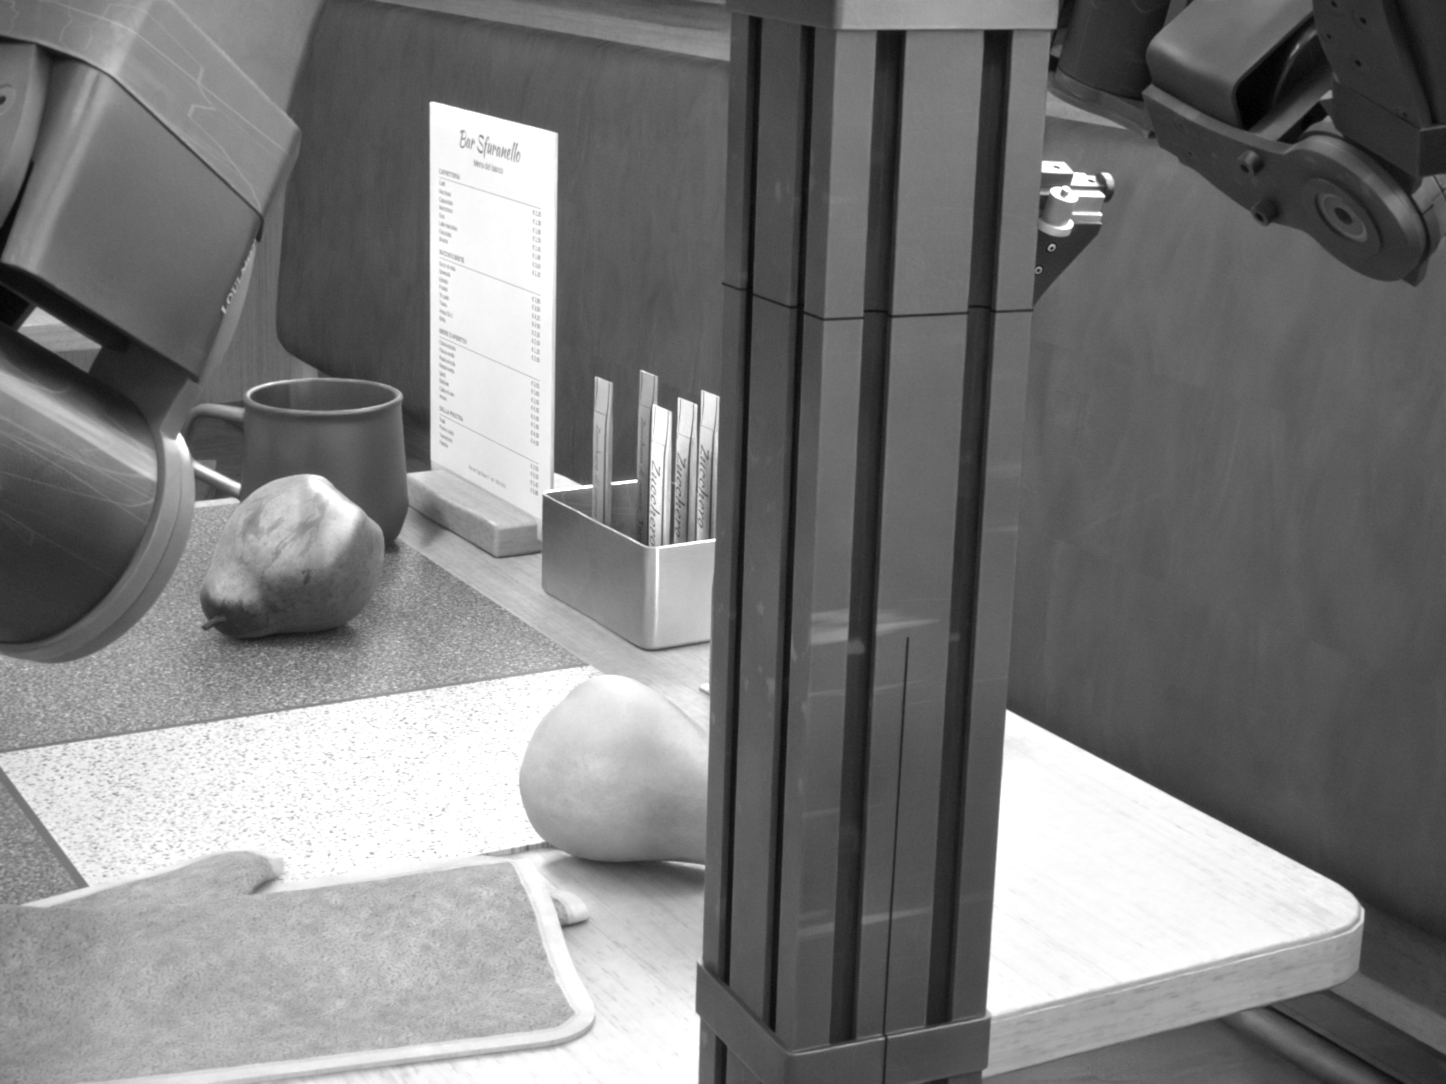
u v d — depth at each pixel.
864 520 0.633
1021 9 0.601
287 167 0.500
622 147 2.169
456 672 1.075
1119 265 1.610
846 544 0.622
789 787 0.645
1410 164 0.784
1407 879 1.412
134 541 0.482
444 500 1.301
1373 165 0.804
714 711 0.686
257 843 0.887
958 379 0.623
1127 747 1.617
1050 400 1.671
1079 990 0.797
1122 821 0.938
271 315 3.001
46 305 0.489
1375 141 0.791
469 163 1.280
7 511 0.455
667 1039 0.756
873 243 0.613
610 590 1.138
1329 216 0.838
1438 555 1.383
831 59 0.587
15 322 0.530
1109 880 0.884
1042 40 0.608
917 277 0.611
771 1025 0.680
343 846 0.886
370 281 2.639
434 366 1.350
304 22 0.502
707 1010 0.704
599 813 0.849
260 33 0.491
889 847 0.653
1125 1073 1.350
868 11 0.584
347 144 2.686
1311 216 0.844
